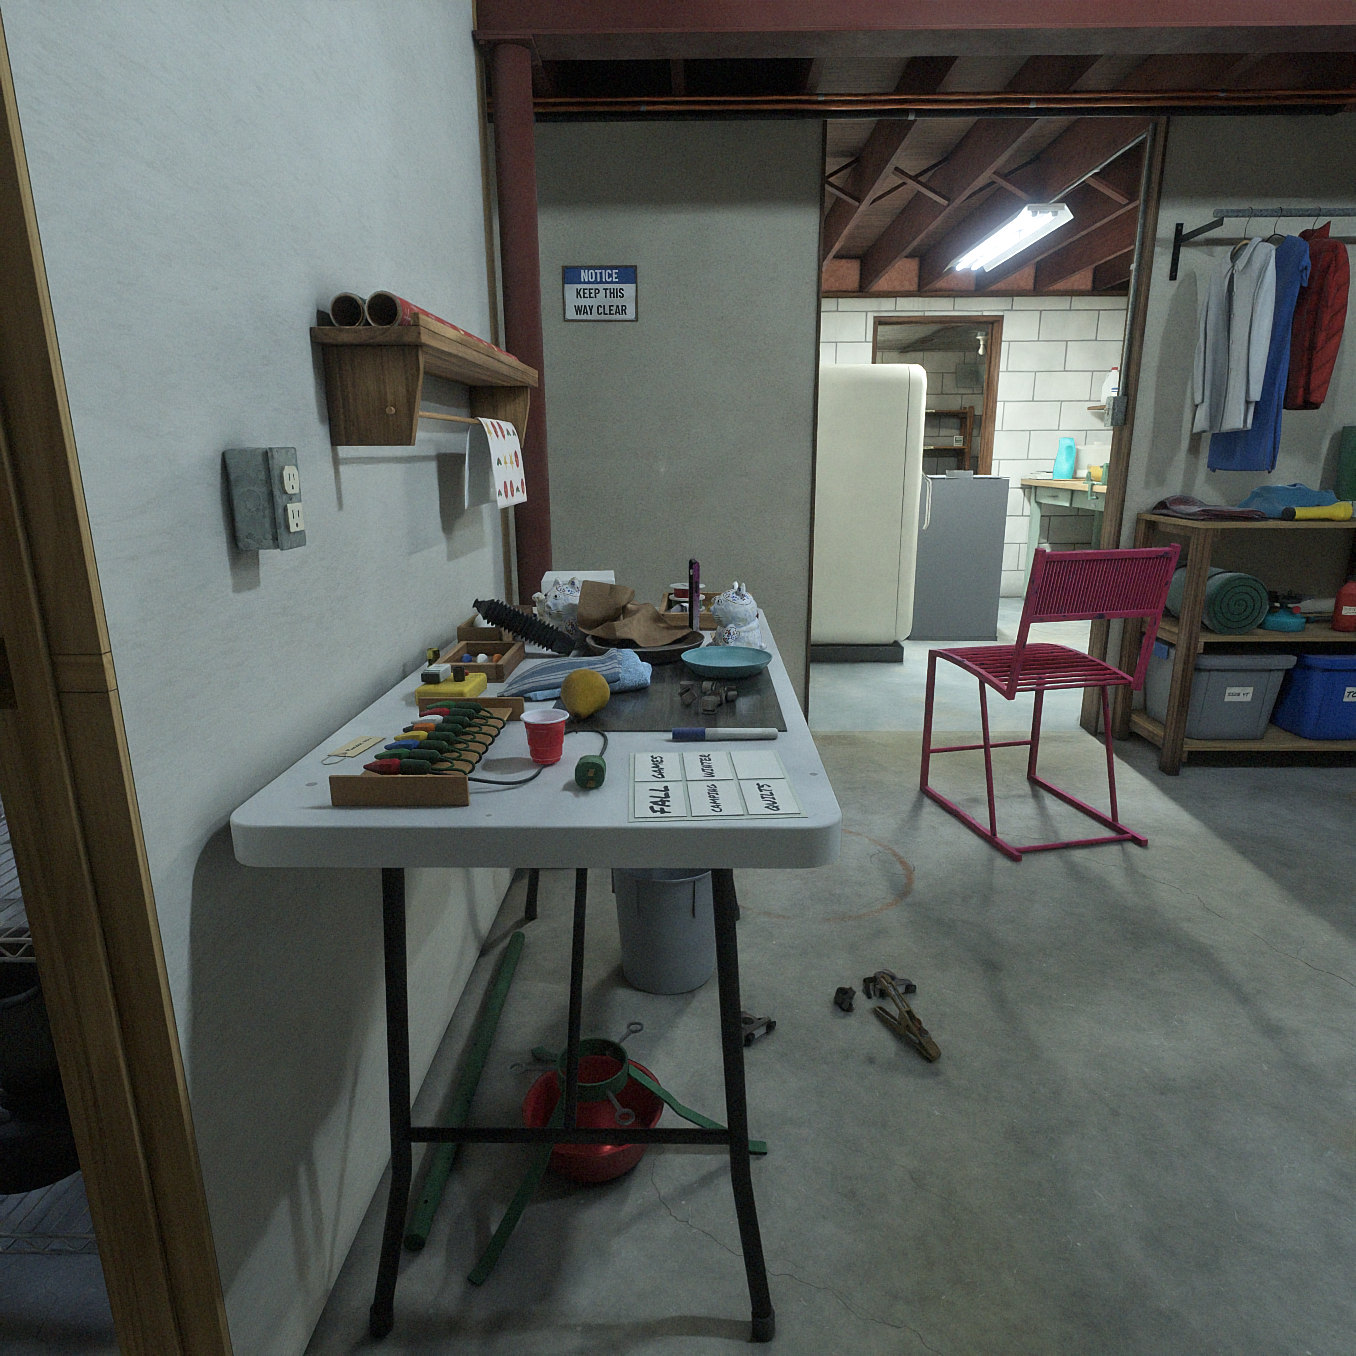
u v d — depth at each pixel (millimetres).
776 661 1489
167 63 805
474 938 1896
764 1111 1488
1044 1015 1737
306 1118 1087
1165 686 3157
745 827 836
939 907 2148
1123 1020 1721
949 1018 1729
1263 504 2958
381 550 1344
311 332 1097
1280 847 2463
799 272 3034
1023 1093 1527
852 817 2677
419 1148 1412
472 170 1883
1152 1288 1171
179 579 823
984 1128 1448
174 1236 864
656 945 1773
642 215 2996
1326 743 2992
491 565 2052
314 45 1111
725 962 1016
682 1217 1283
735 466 3201
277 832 843
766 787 926
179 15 823
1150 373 3101
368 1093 1290
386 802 886
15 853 762
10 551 686
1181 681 2924
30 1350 1096
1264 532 3234
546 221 3005
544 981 1855
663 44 1919
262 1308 978
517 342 2045
